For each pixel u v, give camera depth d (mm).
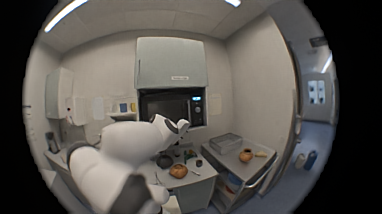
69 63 641
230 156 747
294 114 402
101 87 871
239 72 1163
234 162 637
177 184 509
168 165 712
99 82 860
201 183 568
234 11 612
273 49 547
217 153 855
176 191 513
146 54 608
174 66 663
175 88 739
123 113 741
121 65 937
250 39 816
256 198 465
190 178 571
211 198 725
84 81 782
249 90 1025
